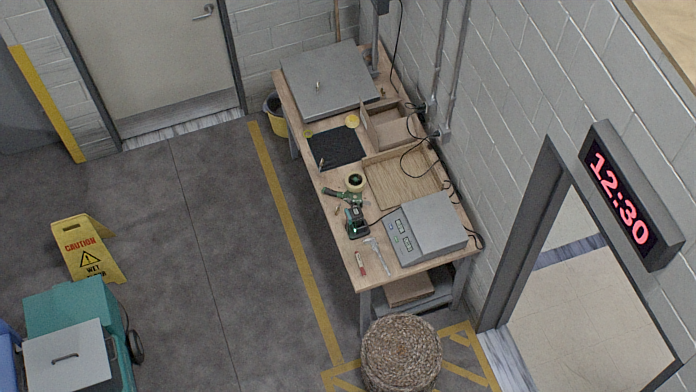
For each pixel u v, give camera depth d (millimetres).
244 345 4683
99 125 5094
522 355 4630
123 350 4255
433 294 4602
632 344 4656
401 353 4186
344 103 4329
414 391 4118
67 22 4413
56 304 4213
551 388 4528
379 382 4106
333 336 4704
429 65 3994
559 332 4699
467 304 4688
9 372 4238
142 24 4620
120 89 5013
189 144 5422
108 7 4426
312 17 4941
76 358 3874
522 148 3157
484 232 3953
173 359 4645
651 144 2241
